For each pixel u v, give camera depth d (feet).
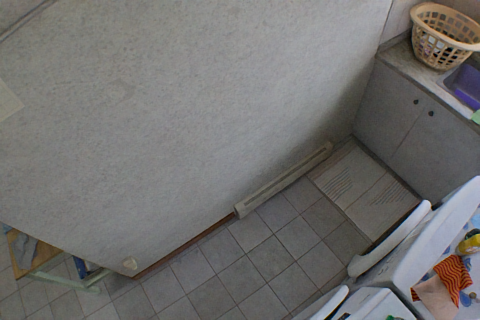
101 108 2.521
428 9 4.745
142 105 2.813
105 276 5.426
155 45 2.414
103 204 3.505
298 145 6.038
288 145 5.735
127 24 2.107
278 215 6.606
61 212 3.100
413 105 5.158
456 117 4.397
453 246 2.856
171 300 5.663
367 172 7.022
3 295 5.729
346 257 5.903
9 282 5.929
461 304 2.484
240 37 2.953
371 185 6.807
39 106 2.089
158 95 2.853
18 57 1.716
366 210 6.452
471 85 5.056
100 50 2.119
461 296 2.531
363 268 3.843
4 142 2.065
